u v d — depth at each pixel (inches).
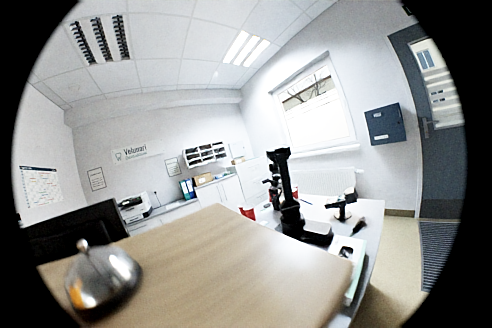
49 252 4.58
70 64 23.38
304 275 2.79
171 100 76.46
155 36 35.36
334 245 14.11
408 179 31.60
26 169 15.59
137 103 64.88
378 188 43.24
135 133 70.59
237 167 88.81
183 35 40.25
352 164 52.15
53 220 5.92
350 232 16.69
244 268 3.72
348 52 37.42
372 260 10.37
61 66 20.88
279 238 4.77
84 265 2.19
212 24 39.08
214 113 101.90
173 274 3.89
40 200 20.19
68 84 29.91
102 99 52.93
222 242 5.54
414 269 15.16
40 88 19.28
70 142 45.65
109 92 51.35
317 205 29.10
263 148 105.06
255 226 6.22
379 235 13.03
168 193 79.34
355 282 8.14
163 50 43.98
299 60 57.40
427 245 17.14
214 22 38.23
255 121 103.61
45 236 4.81
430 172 23.45
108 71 39.12
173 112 84.68
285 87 75.21
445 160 17.87
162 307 2.45
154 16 27.07
